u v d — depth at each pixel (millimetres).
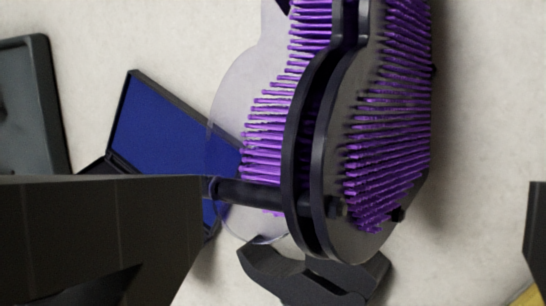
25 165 518
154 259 63
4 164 541
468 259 312
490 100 280
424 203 318
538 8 251
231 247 410
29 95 482
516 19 260
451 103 292
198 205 75
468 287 317
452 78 288
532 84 265
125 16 400
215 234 415
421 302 338
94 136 458
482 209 299
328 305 339
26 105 489
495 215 296
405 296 343
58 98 470
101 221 51
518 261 295
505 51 268
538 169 275
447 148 301
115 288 57
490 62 274
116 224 54
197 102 387
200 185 75
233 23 352
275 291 357
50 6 443
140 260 59
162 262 65
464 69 283
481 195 297
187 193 71
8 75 493
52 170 469
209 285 435
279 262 373
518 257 295
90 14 420
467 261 313
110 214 53
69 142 479
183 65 384
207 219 406
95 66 433
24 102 490
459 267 317
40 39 446
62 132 476
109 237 53
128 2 395
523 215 287
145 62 402
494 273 305
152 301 62
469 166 297
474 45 276
